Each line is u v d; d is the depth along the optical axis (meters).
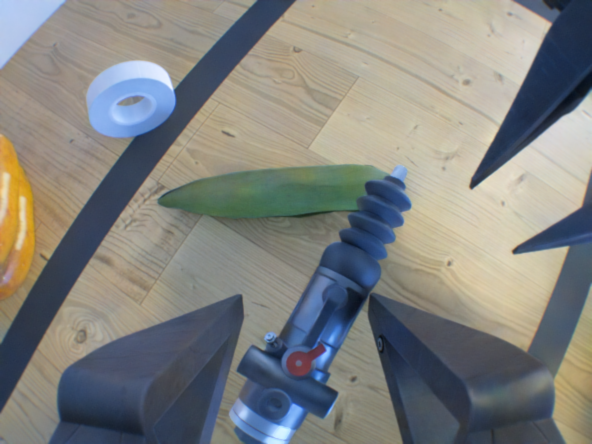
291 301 0.294
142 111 0.324
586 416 0.255
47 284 0.300
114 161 0.333
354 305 0.137
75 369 0.071
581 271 0.292
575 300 0.285
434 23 0.375
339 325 0.135
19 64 0.379
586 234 0.103
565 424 0.254
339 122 0.338
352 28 0.372
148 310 0.293
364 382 0.274
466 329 0.096
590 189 0.315
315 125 0.338
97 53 0.374
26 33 0.386
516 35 0.372
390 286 0.295
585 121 0.338
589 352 0.271
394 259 0.301
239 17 0.380
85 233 0.313
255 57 0.362
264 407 0.117
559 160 0.325
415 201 0.315
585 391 0.261
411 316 0.111
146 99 0.324
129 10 0.393
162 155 0.333
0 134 0.290
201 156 0.332
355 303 0.137
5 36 0.363
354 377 0.276
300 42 0.367
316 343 0.128
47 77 0.369
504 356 0.076
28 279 0.302
